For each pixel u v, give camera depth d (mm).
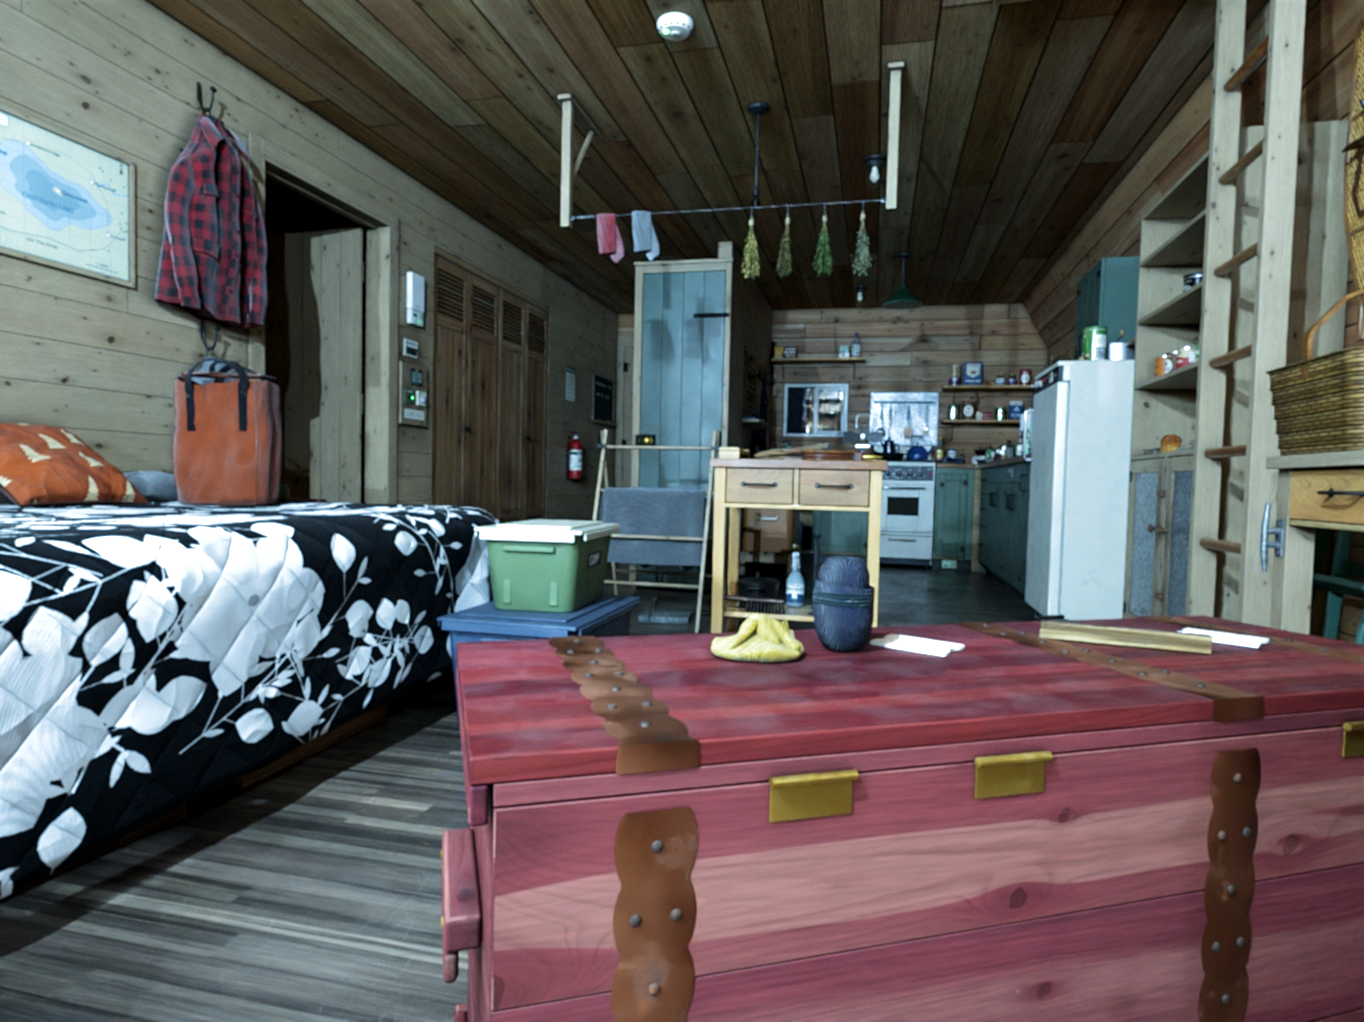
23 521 1679
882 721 629
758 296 6673
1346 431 1664
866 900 618
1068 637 981
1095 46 2948
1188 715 709
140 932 1208
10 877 1118
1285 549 1923
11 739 1120
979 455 7040
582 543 2209
